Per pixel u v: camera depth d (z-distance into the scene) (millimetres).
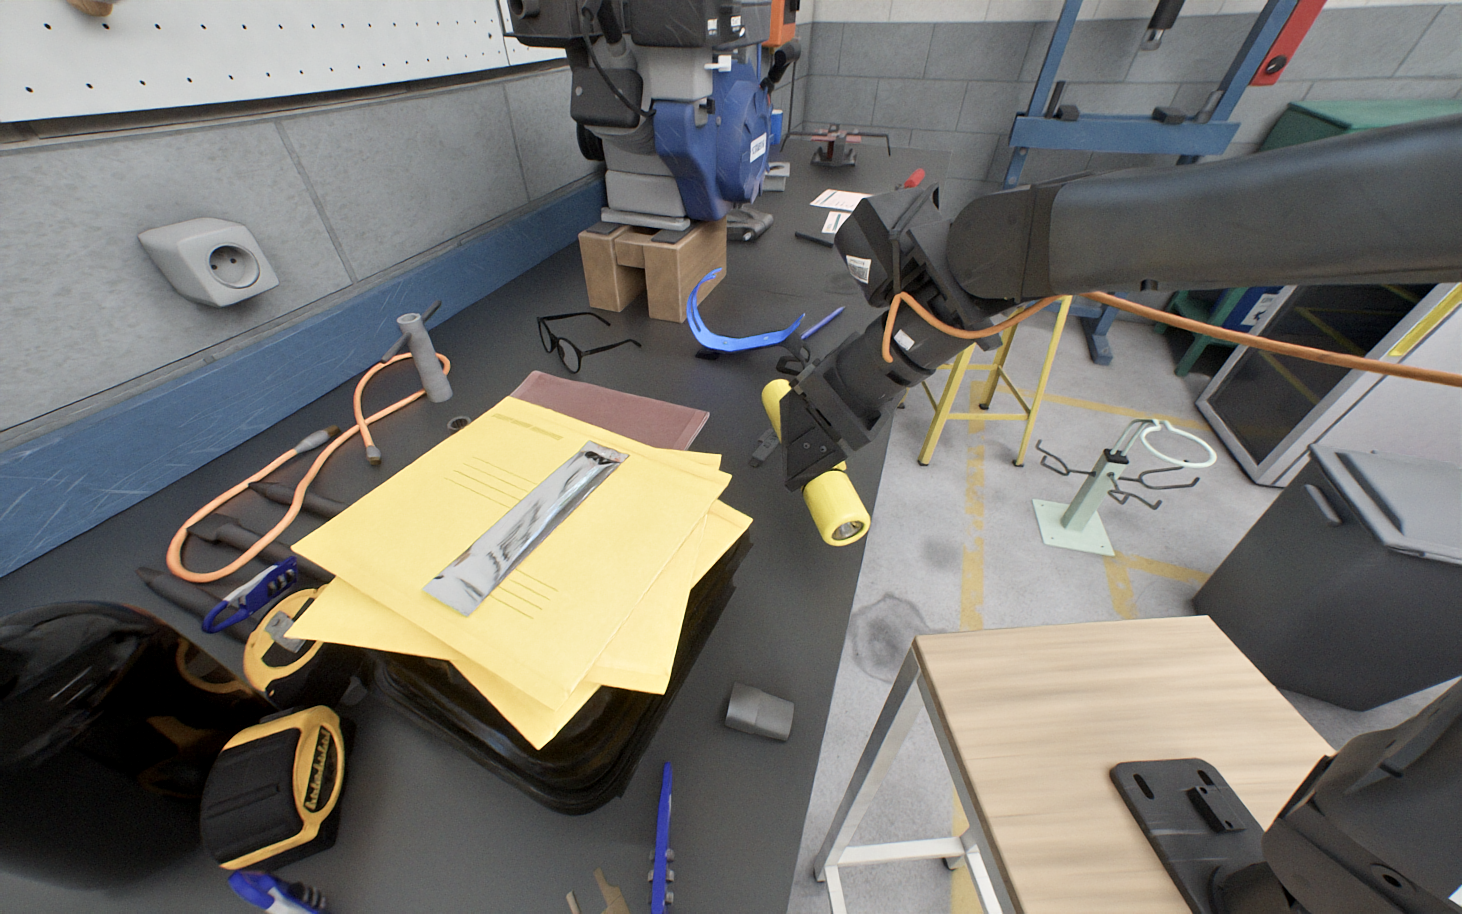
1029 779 408
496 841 344
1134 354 2544
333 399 714
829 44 2530
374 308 759
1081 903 356
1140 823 386
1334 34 2034
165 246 534
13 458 490
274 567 465
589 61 688
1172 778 402
